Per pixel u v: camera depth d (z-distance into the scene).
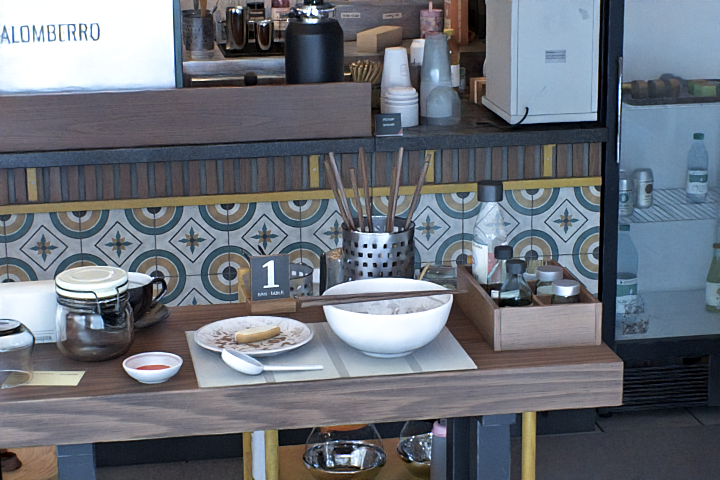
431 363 2.283
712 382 4.978
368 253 2.496
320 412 2.232
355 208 4.628
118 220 4.526
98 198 4.505
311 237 4.628
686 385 4.971
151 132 4.442
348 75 6.160
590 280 4.796
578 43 4.583
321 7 4.556
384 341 2.259
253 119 4.479
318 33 4.540
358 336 2.266
